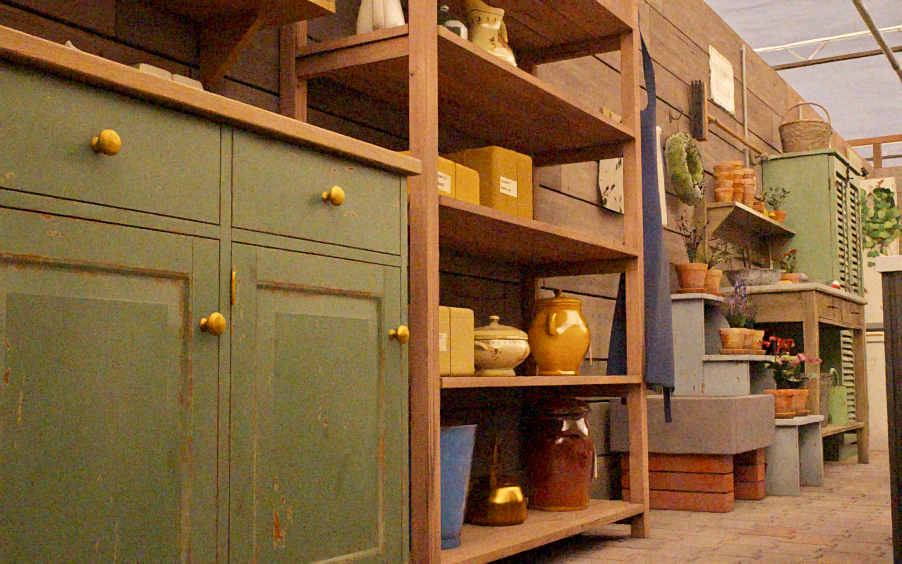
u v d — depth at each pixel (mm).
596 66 4019
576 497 2977
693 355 4393
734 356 4284
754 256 5790
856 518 3515
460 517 2365
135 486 1417
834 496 4136
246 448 1606
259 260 1653
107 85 1395
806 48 7958
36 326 1294
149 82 1439
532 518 2828
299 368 1727
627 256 3173
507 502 2682
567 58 3376
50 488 1300
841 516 3566
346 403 1833
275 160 1698
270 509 1651
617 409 3858
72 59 1328
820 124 6075
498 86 2612
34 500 1279
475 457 3073
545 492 2975
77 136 1360
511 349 2679
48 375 1306
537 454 2979
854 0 6131
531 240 2779
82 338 1353
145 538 1427
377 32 2245
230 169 1606
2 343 1253
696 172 4741
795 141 6092
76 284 1353
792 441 4163
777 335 6008
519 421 3325
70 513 1324
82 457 1344
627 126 3228
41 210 1307
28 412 1278
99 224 1384
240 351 1605
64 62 1318
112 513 1381
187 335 1516
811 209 5955
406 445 1987
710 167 5237
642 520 3122
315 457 1752
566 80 3769
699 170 4745
